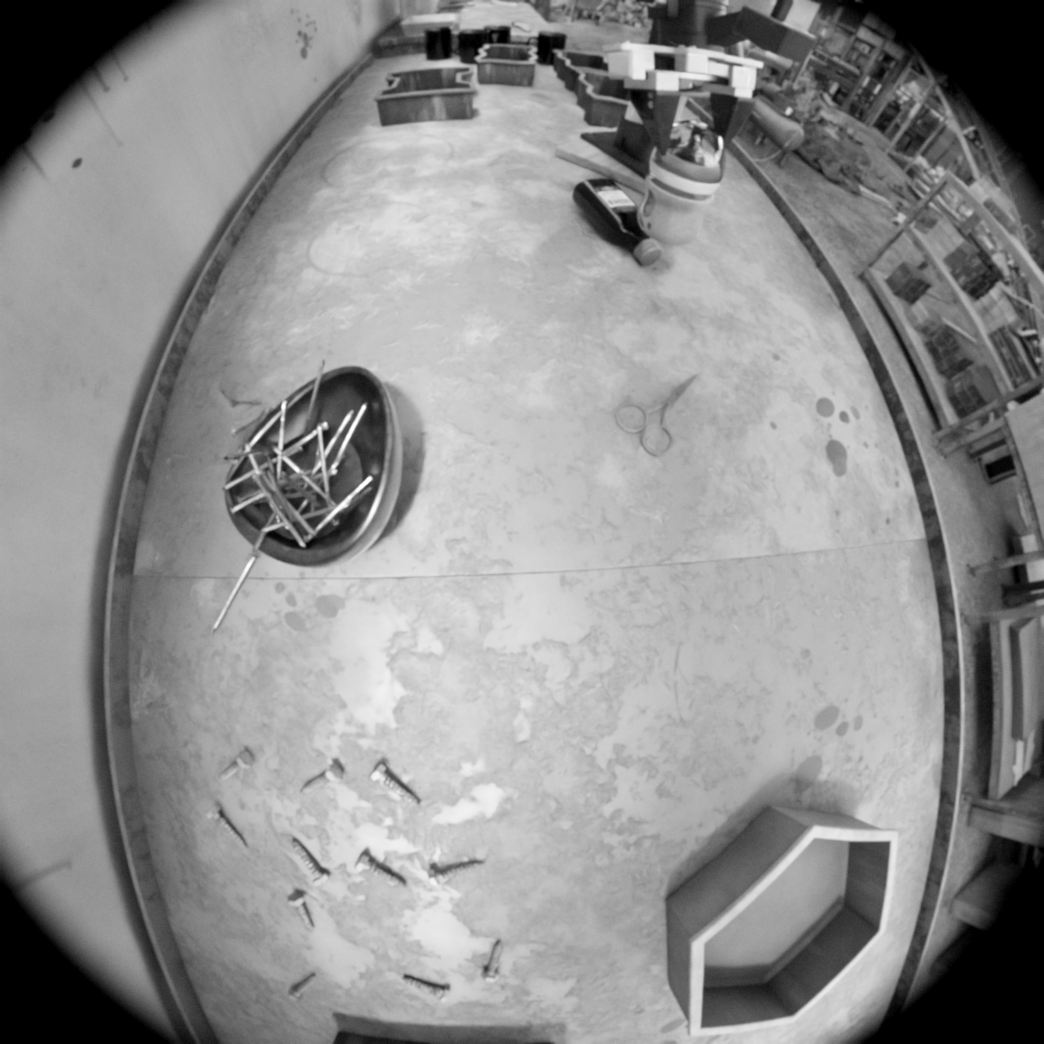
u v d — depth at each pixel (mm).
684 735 267
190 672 254
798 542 314
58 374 201
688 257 406
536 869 234
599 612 289
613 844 241
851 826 204
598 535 305
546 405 332
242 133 363
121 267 246
